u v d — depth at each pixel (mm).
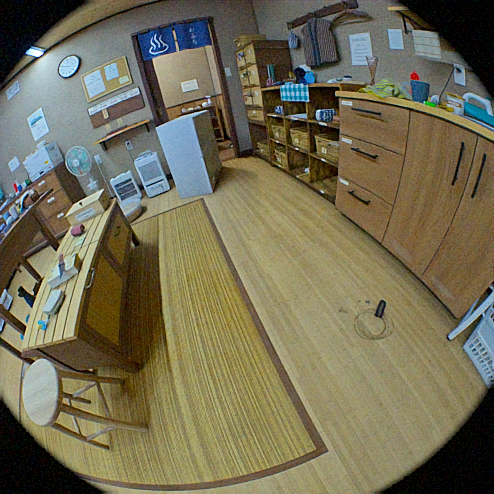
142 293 1124
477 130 267
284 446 460
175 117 3306
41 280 1028
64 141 1665
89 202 1051
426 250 688
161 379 721
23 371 655
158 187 2153
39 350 464
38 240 1808
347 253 1087
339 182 1161
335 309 851
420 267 744
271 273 1087
